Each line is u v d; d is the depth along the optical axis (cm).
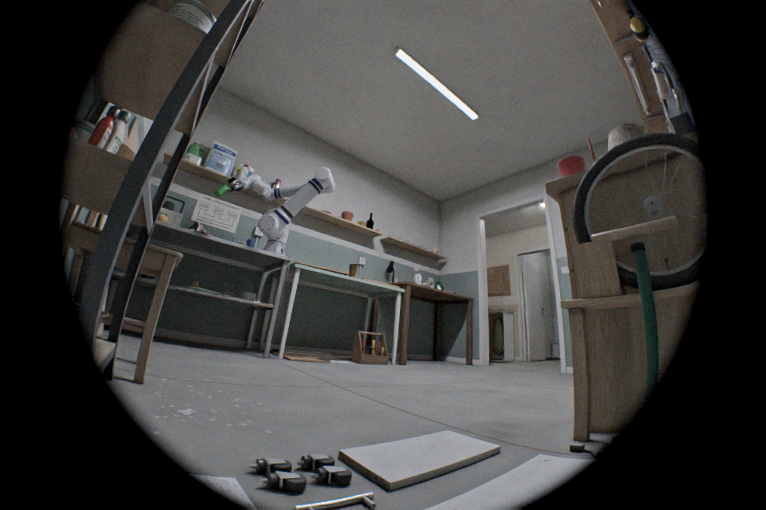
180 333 219.7
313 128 352.3
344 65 263.0
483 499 36.4
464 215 449.0
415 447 60.4
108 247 41.6
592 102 265.8
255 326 261.7
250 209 288.5
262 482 37.2
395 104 303.3
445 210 485.3
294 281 235.2
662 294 60.9
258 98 311.0
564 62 231.2
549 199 347.6
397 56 249.1
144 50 65.3
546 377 232.5
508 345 500.6
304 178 339.0
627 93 246.7
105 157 44.5
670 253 72.0
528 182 378.9
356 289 322.2
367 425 79.0
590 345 82.0
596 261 77.9
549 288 682.4
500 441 70.3
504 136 331.4
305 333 290.9
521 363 424.3
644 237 79.5
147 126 165.6
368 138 360.4
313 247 323.0
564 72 240.5
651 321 57.2
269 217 222.9
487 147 353.6
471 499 36.6
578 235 86.5
